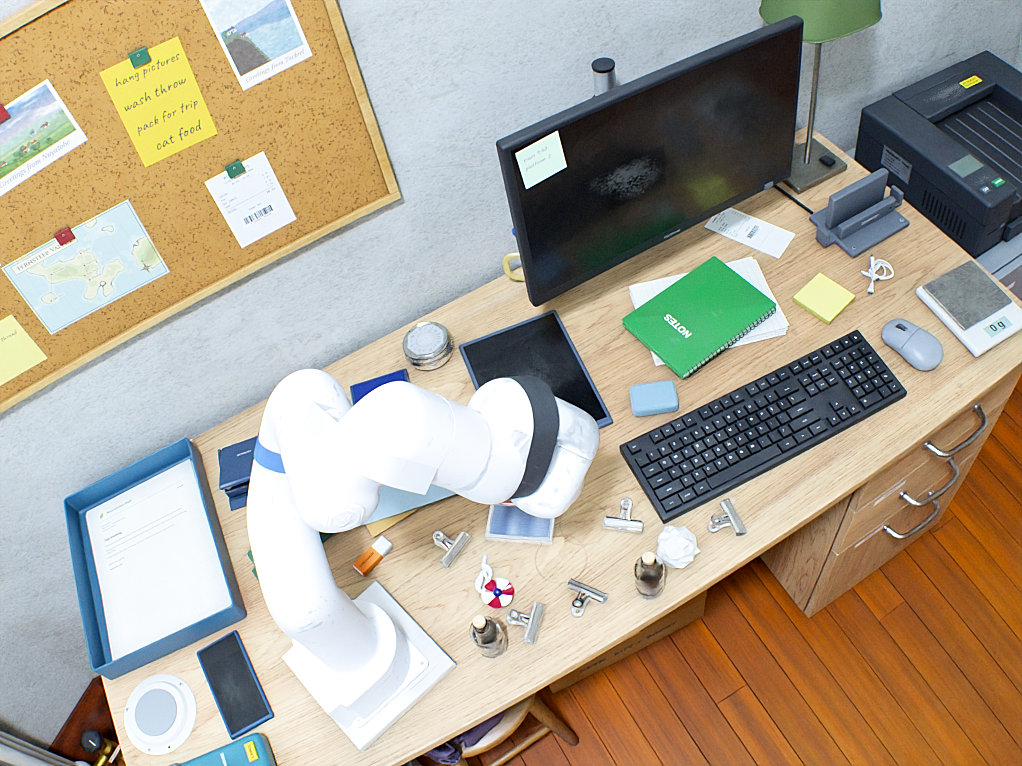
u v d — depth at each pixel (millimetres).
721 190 1255
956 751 1502
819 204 1452
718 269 1364
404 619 1104
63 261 1032
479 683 1051
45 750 1545
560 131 1022
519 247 1147
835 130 1676
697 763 1609
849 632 1711
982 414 1264
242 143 1057
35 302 1049
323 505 713
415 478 716
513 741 1704
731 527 1113
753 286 1331
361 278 1344
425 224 1331
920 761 1509
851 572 1620
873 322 1281
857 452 1152
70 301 1079
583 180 1101
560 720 1572
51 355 1121
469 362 1355
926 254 1345
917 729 1552
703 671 1725
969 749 1497
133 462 1367
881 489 1294
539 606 1090
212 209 1103
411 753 1008
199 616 1154
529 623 1076
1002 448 1891
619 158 1103
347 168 1168
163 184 1038
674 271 1411
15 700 1535
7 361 1084
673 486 1152
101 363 1196
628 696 1722
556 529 1166
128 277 1104
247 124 1041
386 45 1075
